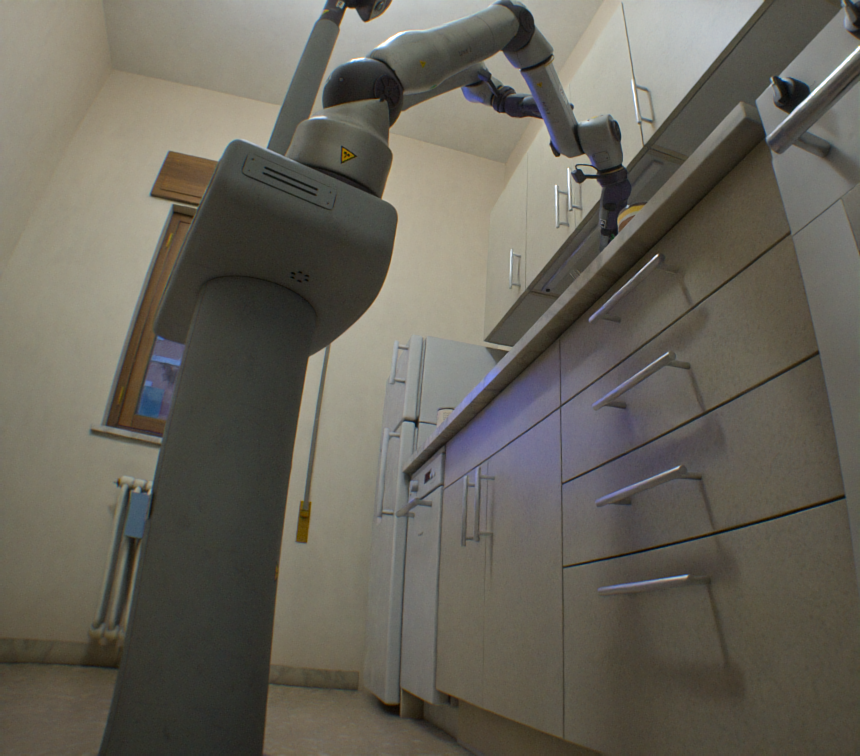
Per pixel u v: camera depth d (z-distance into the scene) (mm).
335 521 2674
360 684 2361
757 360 652
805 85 597
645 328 891
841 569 478
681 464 739
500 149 4034
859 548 426
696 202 831
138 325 2737
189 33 3061
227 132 3373
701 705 586
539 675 949
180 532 576
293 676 2257
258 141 3436
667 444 777
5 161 2281
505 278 2453
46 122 2569
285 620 2368
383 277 753
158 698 489
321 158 708
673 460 756
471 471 1527
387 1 1206
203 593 553
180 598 542
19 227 2535
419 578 1782
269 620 612
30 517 2086
